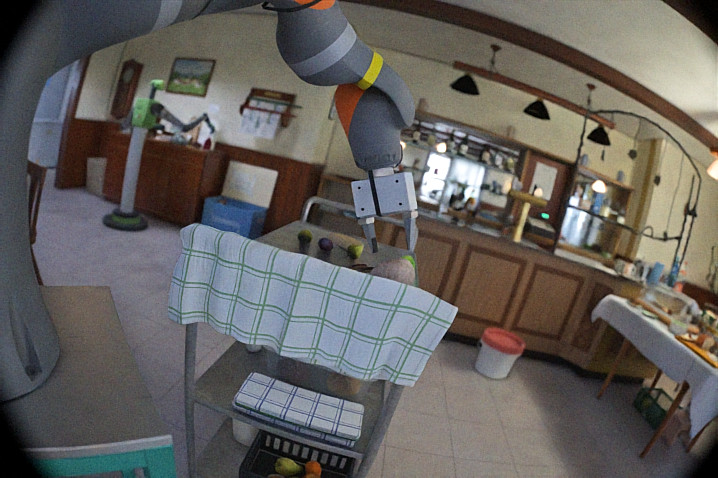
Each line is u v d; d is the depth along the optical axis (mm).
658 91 2406
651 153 3729
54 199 3216
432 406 1851
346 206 1440
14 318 240
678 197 3555
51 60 219
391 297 580
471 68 3245
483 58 3675
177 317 612
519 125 4302
